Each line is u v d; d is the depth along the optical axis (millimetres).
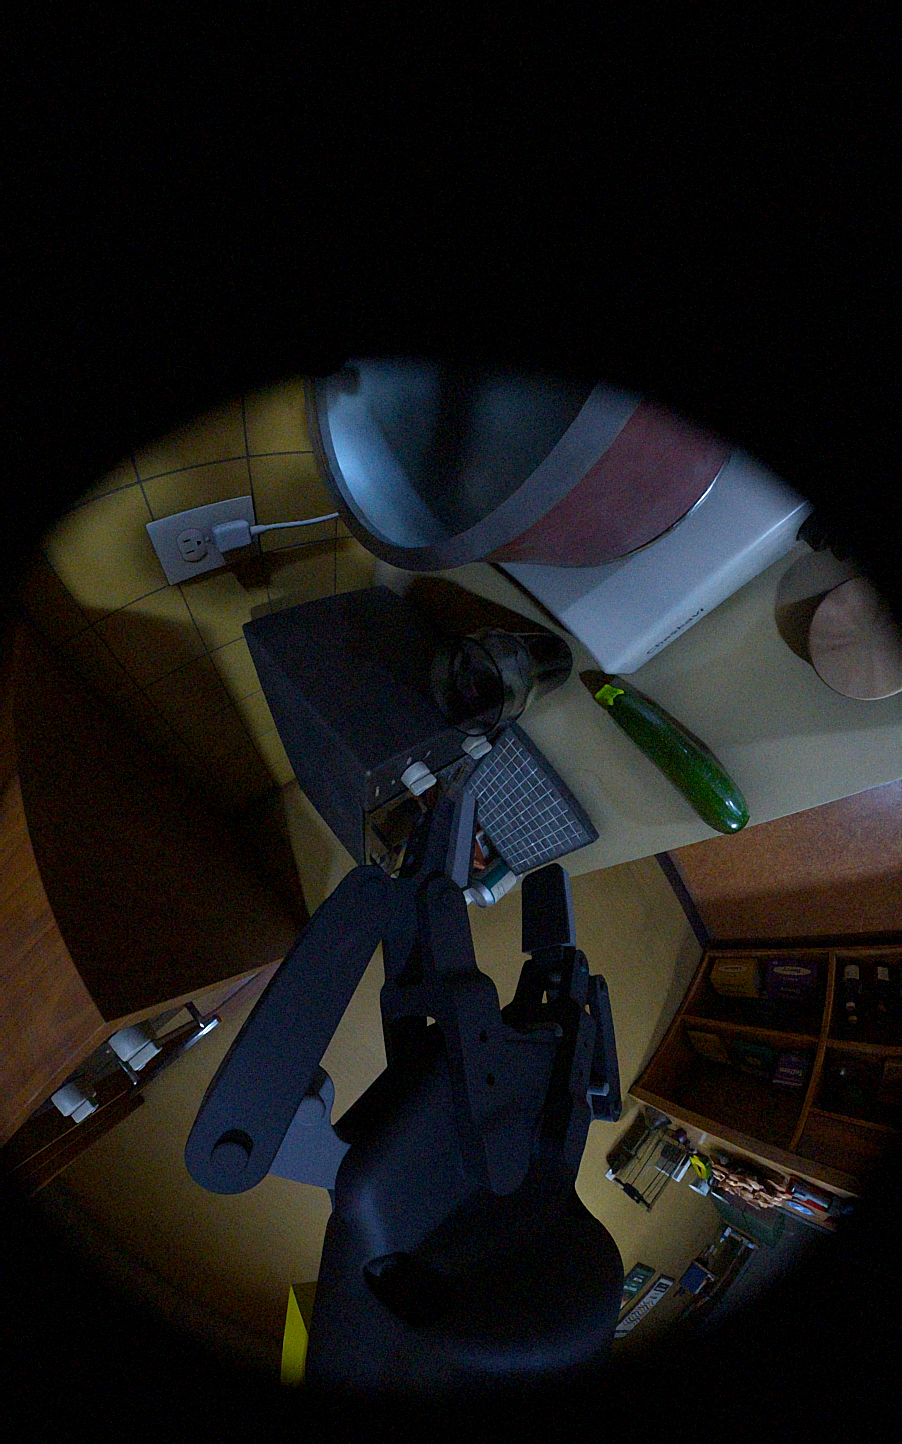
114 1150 346
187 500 97
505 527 63
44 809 78
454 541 77
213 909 240
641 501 52
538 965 102
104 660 163
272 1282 361
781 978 672
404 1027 70
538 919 110
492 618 258
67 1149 184
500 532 65
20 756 65
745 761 163
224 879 326
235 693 351
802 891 623
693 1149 616
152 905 146
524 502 52
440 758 296
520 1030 73
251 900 385
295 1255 416
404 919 60
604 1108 77
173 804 287
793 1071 446
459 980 54
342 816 403
